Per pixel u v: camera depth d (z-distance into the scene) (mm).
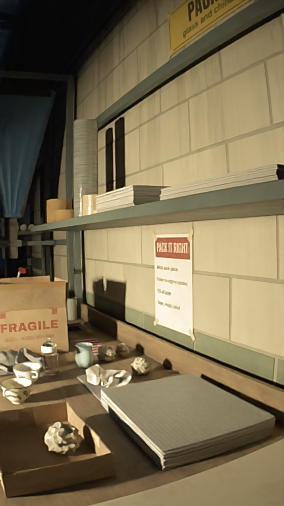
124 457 802
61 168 2921
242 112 1090
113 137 1978
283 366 984
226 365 1211
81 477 690
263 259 1052
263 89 1000
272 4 831
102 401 1090
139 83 1538
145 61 1625
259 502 554
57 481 666
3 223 2662
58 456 792
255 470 660
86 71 2365
